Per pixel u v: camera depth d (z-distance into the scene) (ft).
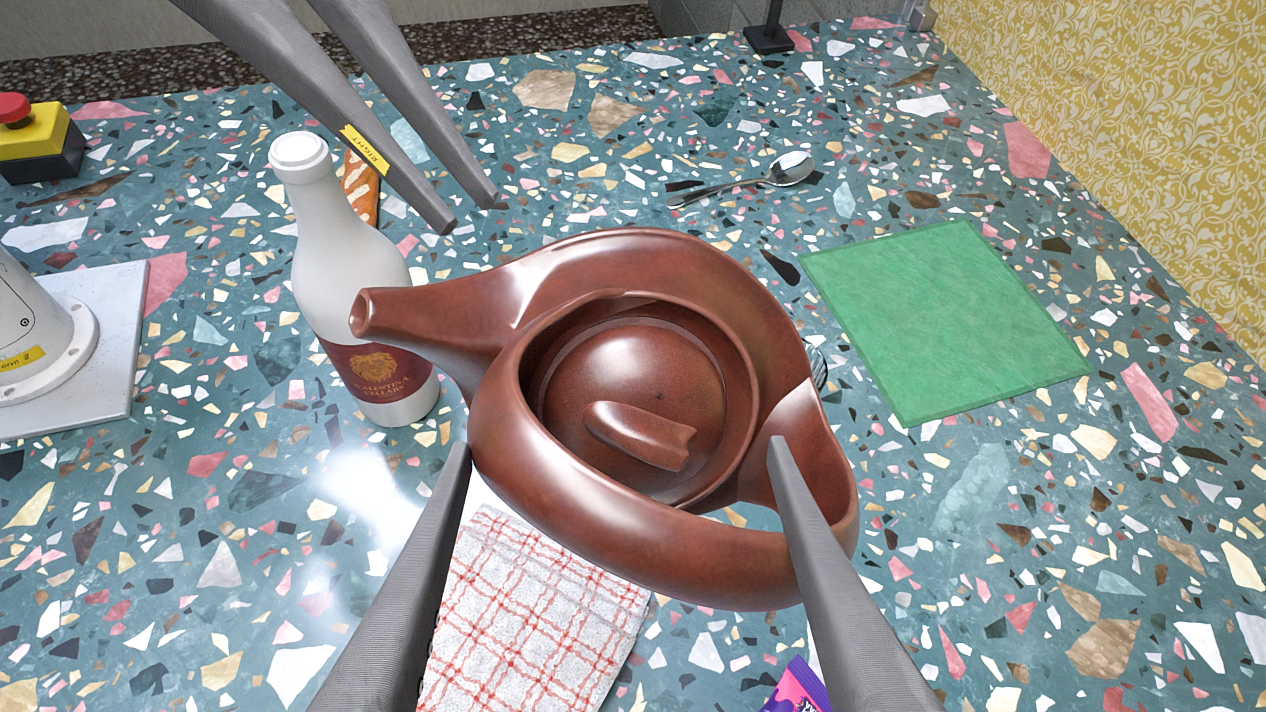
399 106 0.722
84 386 2.029
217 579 1.760
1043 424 2.192
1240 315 2.413
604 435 0.670
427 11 8.118
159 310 2.238
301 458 1.968
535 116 2.951
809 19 5.168
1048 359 2.339
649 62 3.243
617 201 2.673
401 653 0.390
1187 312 2.515
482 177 0.717
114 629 1.677
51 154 2.475
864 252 2.584
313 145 1.375
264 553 1.806
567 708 1.591
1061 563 1.925
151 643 1.664
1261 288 2.332
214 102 2.873
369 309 0.632
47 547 1.781
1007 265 2.591
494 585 1.743
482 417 0.552
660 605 1.790
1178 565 1.942
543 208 2.625
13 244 2.362
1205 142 2.408
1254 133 2.258
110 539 1.802
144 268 2.302
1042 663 1.765
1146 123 2.594
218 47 7.671
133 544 1.798
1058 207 2.814
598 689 1.618
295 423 2.031
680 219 2.636
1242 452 2.176
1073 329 2.433
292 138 1.383
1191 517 2.032
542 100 3.020
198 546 1.806
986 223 2.730
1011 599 1.856
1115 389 2.290
